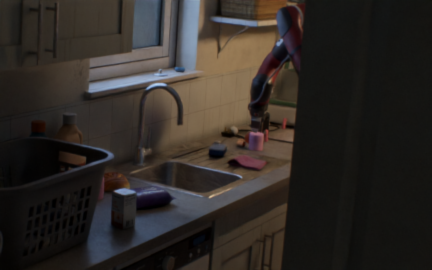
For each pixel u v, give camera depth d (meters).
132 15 2.993
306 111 1.380
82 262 2.538
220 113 4.298
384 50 1.262
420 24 1.210
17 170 2.837
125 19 2.963
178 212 3.047
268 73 3.727
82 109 3.365
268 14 4.055
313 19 1.348
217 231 3.226
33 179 2.869
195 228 2.997
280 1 4.122
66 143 2.823
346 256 1.366
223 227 3.279
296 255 1.430
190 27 4.014
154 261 2.895
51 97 3.208
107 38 2.898
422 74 1.218
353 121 1.318
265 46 4.601
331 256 1.375
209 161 3.778
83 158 3.246
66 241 2.613
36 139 2.866
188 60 4.050
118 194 2.831
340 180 1.345
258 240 3.519
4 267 2.408
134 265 2.788
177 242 3.007
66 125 3.183
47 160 2.864
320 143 1.366
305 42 1.365
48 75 3.172
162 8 3.956
